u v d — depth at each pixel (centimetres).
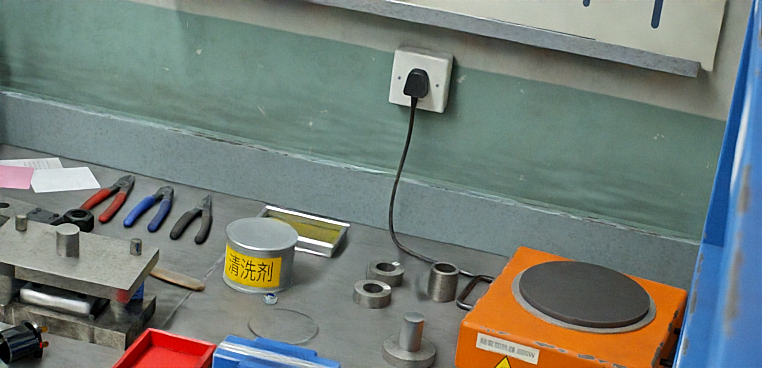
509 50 229.5
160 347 200.7
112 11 245.4
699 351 127.1
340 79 238.7
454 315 219.4
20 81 254.8
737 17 218.1
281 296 218.6
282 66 240.7
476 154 237.0
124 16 245.1
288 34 238.4
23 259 199.6
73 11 247.3
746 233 64.3
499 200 236.6
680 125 226.3
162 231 233.6
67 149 254.4
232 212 242.9
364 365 203.3
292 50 239.2
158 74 247.2
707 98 223.7
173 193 246.9
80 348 198.5
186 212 237.7
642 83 225.6
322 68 238.9
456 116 235.7
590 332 200.4
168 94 248.0
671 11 218.8
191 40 243.4
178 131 247.6
